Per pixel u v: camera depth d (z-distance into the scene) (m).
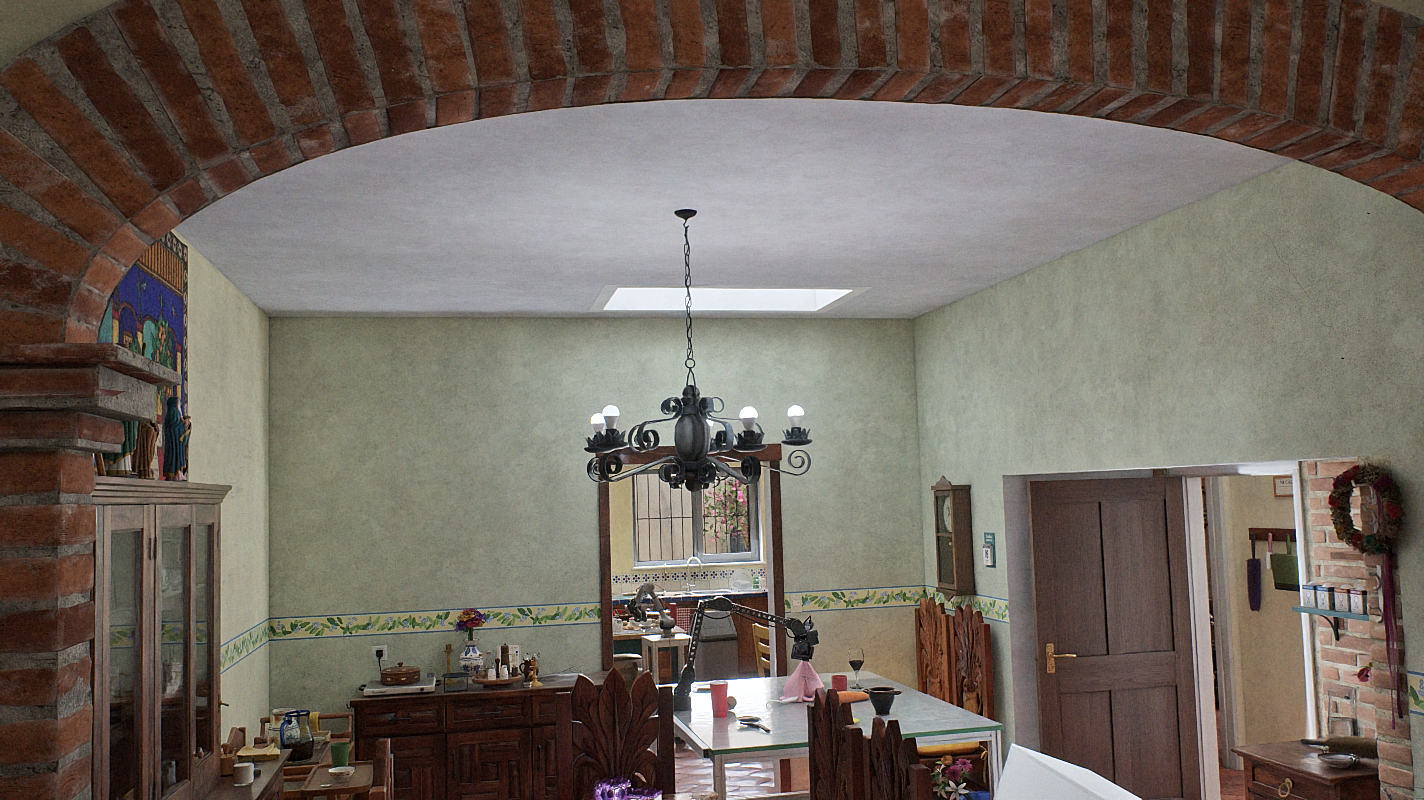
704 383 7.052
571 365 6.885
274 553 6.433
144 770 2.992
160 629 3.165
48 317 1.686
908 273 5.837
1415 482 3.467
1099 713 5.925
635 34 1.916
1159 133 3.609
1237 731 7.414
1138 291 4.902
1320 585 5.008
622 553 11.940
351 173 3.769
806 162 3.814
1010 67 2.064
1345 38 2.228
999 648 6.241
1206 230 4.442
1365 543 3.590
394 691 6.113
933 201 4.385
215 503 3.903
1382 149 2.243
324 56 1.805
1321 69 2.211
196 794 3.560
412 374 6.680
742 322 7.138
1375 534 3.572
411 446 6.644
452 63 1.848
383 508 6.581
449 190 4.015
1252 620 7.349
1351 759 4.462
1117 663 5.952
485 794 6.114
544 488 6.788
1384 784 3.599
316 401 6.552
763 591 11.657
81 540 1.746
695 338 7.065
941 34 2.042
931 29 2.040
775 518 7.059
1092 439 5.282
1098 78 2.105
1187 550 6.129
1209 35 2.160
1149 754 5.956
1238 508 7.473
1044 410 5.720
